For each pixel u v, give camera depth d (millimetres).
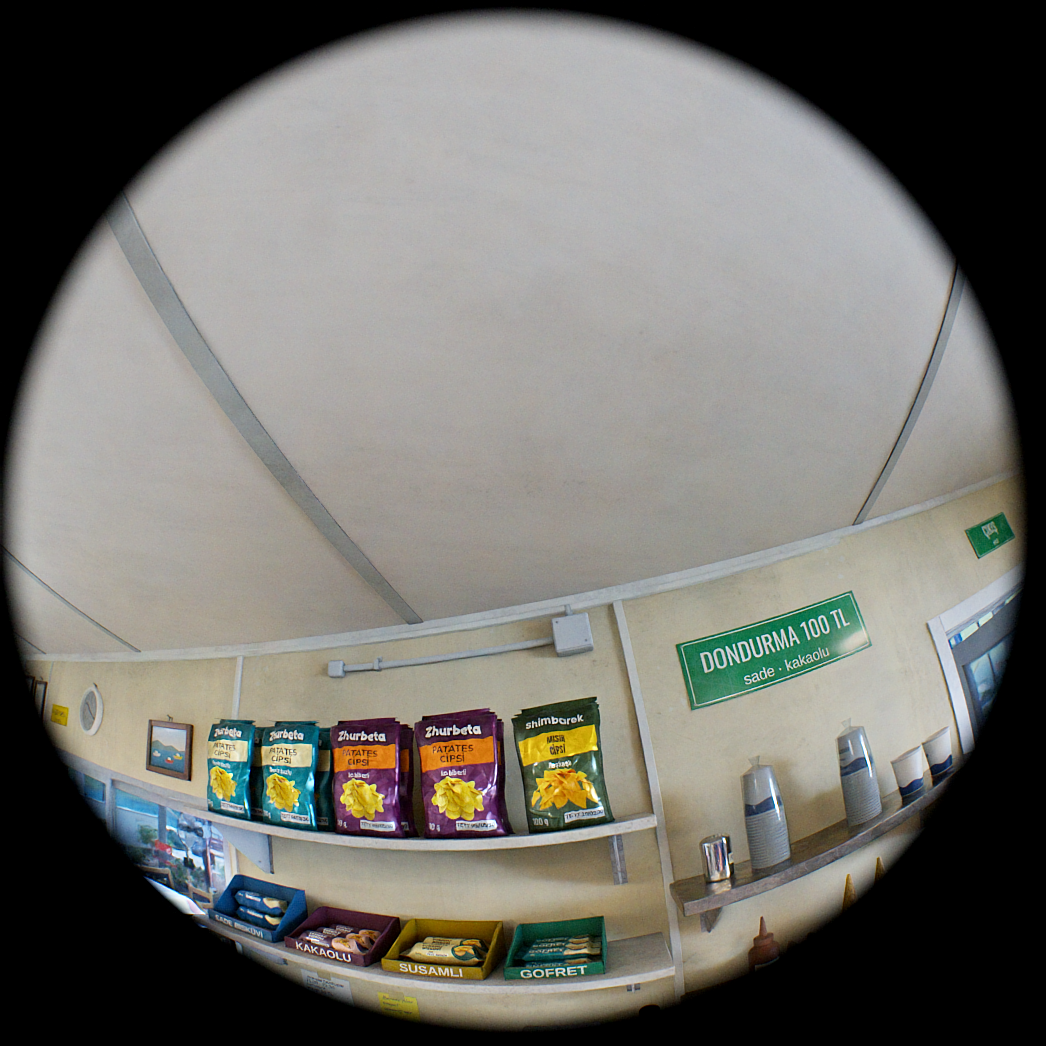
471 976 463
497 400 610
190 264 366
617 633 1025
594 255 450
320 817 748
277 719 1044
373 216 384
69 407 453
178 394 506
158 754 1000
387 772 743
